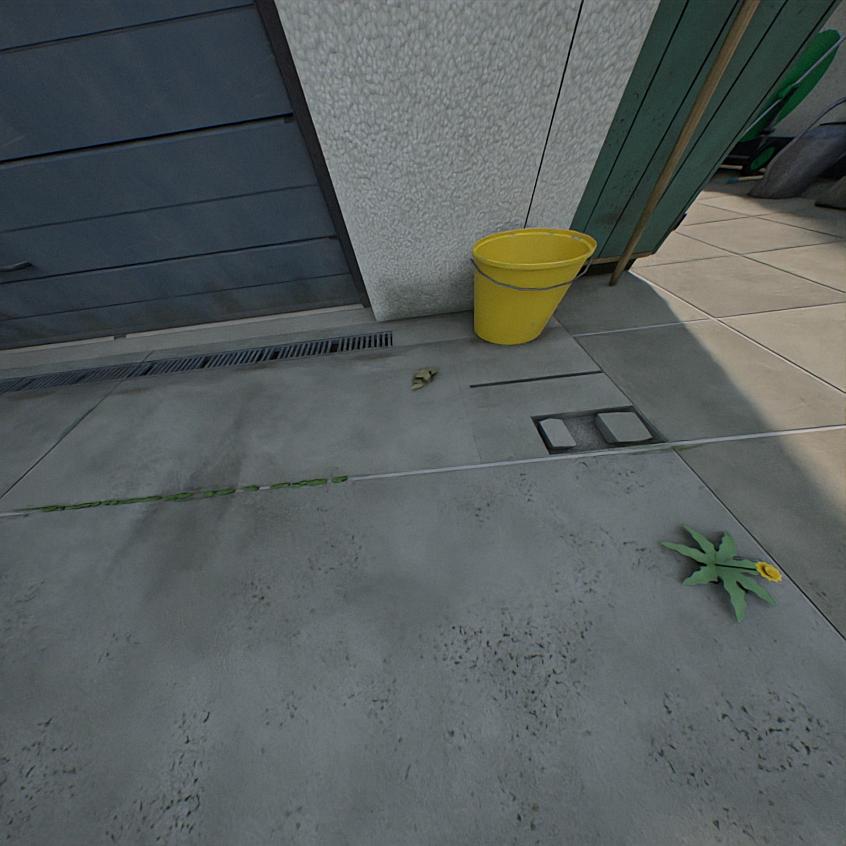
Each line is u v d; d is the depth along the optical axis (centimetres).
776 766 23.4
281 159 57.5
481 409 55.4
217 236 70.2
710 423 47.3
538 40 38.8
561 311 77.8
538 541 37.5
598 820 22.6
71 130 51.2
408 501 43.5
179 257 74.8
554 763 24.8
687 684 27.1
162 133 52.6
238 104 50.0
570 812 23.0
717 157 60.9
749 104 53.4
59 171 56.3
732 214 116.2
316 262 78.8
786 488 38.7
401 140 47.3
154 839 24.3
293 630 33.6
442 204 56.9
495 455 47.6
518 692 28.0
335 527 41.9
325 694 29.5
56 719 30.4
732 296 73.5
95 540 44.8
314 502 45.2
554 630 31.0
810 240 91.3
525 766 24.8
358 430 55.1
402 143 47.6
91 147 53.9
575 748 25.2
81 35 42.2
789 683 26.5
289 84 47.2
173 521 45.6
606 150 58.1
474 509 41.5
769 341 59.9
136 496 49.9
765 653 28.0
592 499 40.6
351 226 59.3
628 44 39.8
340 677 30.3
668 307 73.3
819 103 135.1
